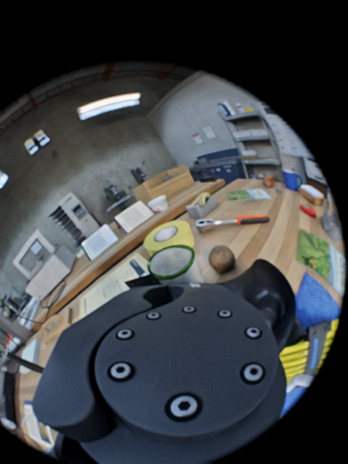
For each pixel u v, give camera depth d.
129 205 2.966
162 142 2.312
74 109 0.991
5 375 0.220
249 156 0.806
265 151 0.561
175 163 2.743
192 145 1.799
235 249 0.236
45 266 0.723
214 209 0.402
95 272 0.610
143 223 0.690
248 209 0.287
